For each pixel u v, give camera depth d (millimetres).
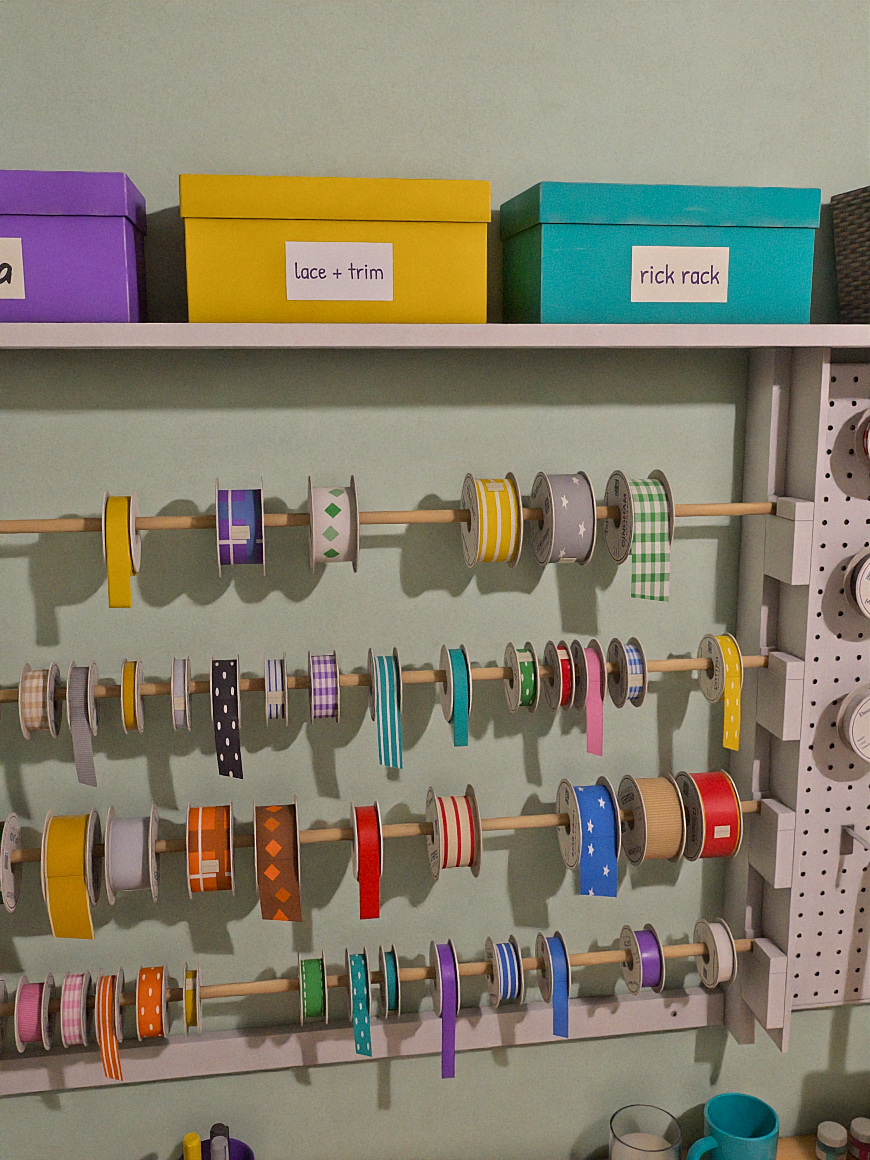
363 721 1196
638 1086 1330
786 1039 1204
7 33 1024
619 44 1111
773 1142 1239
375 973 1167
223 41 1054
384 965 1147
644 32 1112
